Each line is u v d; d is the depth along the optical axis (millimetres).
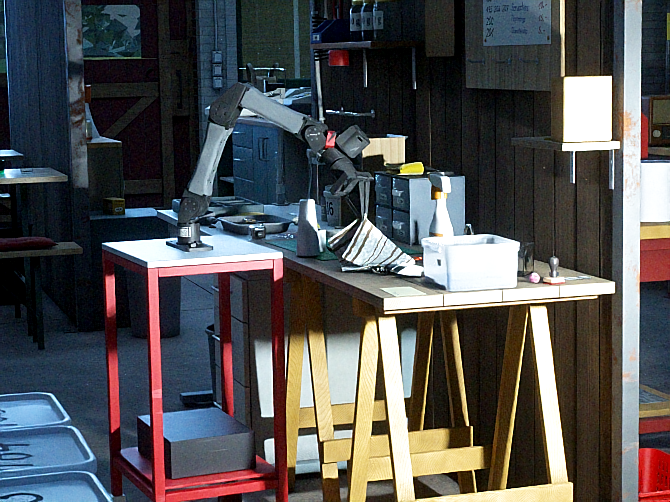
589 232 3714
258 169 9163
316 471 4723
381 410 4600
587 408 3778
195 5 11873
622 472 3621
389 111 5007
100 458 4996
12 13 9187
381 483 4643
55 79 7591
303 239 4094
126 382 6159
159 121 12124
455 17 4433
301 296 4331
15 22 9071
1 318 7747
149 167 12141
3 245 6755
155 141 12132
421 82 4714
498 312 4258
